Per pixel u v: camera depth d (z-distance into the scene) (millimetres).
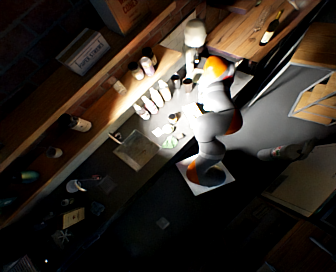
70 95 621
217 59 664
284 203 1261
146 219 1981
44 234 1302
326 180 1102
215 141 666
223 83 643
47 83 675
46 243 1275
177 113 1330
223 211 1805
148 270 1815
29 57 599
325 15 2193
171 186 2024
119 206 1219
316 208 983
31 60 610
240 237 1470
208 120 597
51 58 654
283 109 1968
